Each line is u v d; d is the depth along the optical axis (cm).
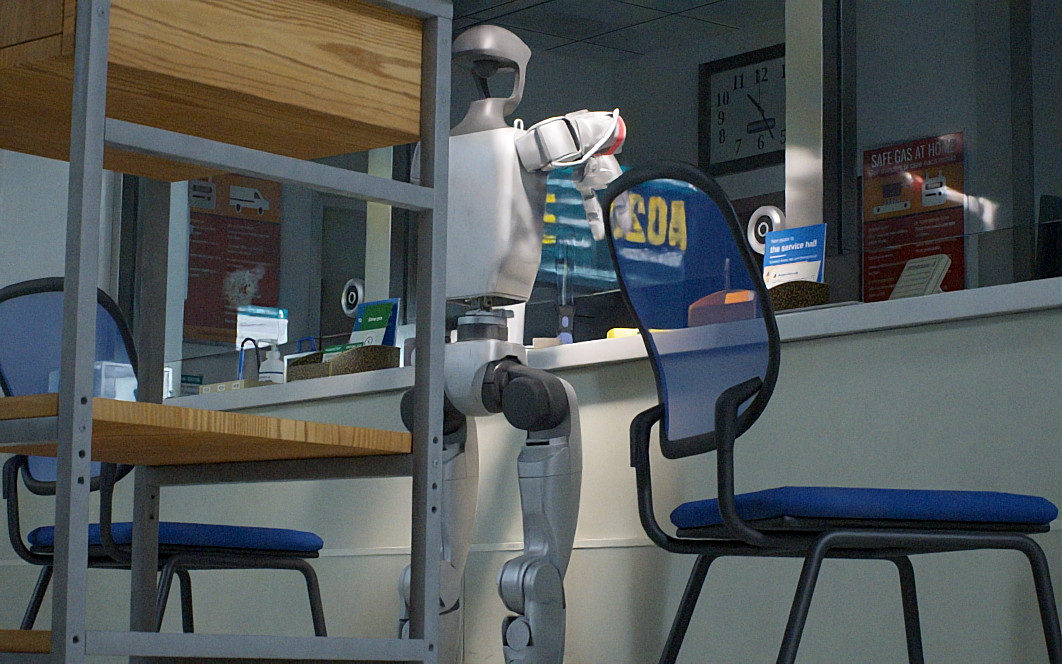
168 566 424.0
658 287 327.3
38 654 225.1
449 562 424.6
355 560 488.9
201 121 261.0
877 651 375.7
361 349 529.7
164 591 422.2
